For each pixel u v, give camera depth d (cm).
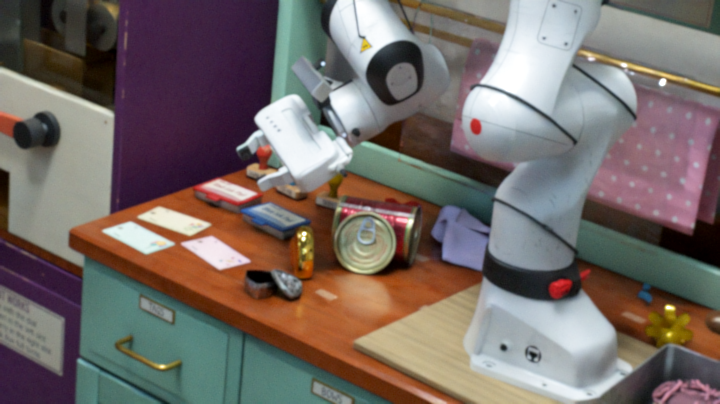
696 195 212.5
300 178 210.6
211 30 248.1
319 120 261.3
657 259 223.7
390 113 218.6
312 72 214.4
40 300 258.4
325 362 197.6
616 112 188.8
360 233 220.9
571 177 189.4
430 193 247.7
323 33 255.4
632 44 230.9
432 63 217.3
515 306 191.2
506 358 193.0
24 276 260.5
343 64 267.3
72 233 224.7
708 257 226.6
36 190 253.8
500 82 181.3
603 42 233.9
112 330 224.7
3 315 265.7
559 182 189.8
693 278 220.6
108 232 224.6
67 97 244.4
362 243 220.7
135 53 235.4
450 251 227.8
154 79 240.5
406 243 219.7
